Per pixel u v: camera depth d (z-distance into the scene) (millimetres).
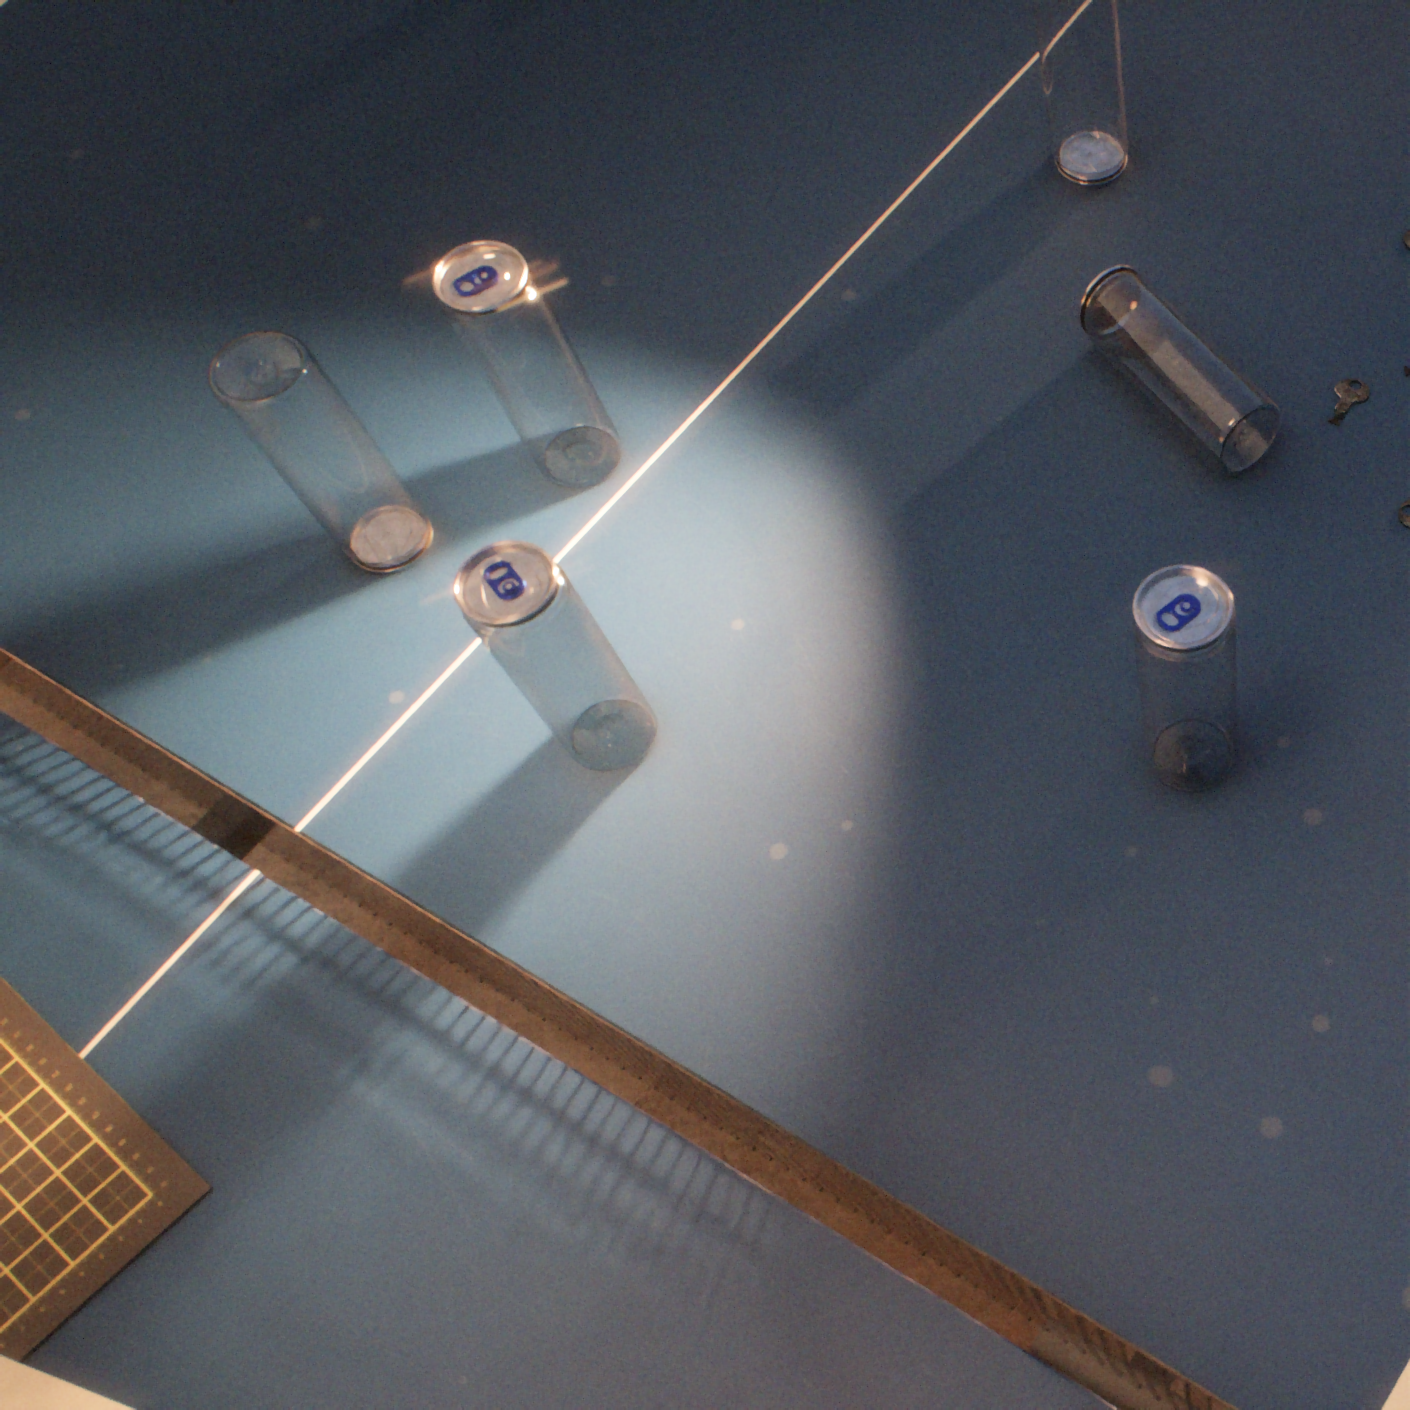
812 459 1098
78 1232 881
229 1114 911
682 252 1168
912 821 992
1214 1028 942
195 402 1107
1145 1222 897
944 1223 894
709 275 1160
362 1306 871
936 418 1114
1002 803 998
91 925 954
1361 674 1040
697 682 1027
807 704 1023
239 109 1216
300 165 1194
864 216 1185
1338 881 981
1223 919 970
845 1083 925
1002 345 1141
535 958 951
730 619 1047
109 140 1202
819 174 1201
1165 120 1230
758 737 1013
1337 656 1045
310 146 1202
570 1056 1727
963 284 1162
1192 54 1258
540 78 1234
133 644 1030
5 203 1176
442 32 1252
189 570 1053
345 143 1204
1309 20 1275
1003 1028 940
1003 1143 913
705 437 1104
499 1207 893
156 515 1069
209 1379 854
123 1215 885
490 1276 878
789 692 1026
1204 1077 930
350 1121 911
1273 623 1054
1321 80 1250
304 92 1224
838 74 1242
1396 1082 932
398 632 1037
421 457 1092
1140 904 973
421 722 1012
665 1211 894
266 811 986
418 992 942
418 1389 854
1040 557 1071
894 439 1106
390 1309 870
